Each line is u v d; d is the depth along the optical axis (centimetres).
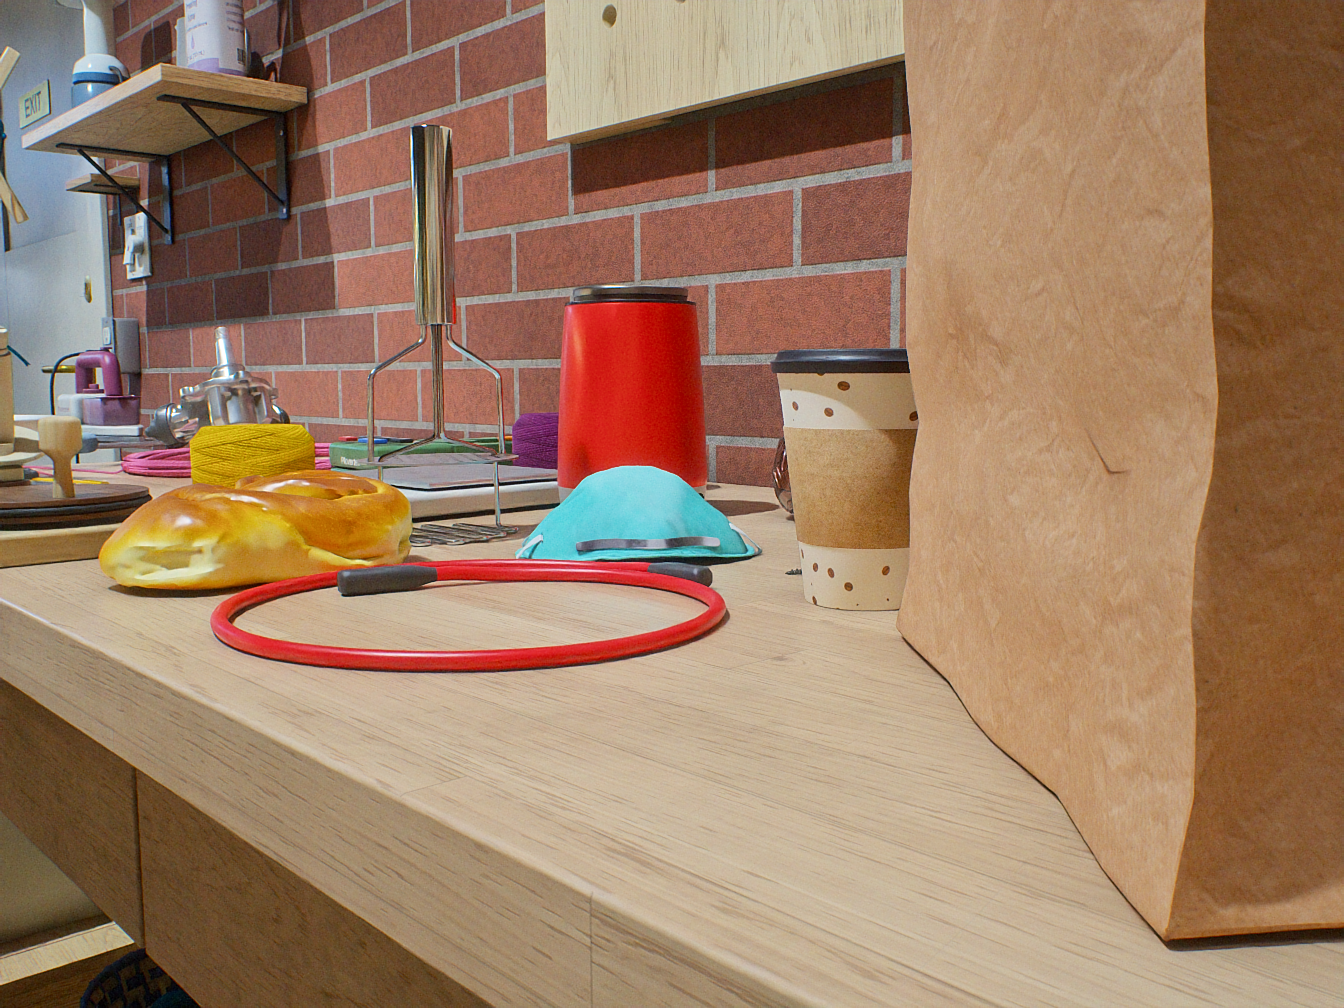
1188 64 20.0
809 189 101.6
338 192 161.5
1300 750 22.2
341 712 36.1
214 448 96.9
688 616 50.2
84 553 66.7
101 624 49.3
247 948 52.1
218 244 191.5
